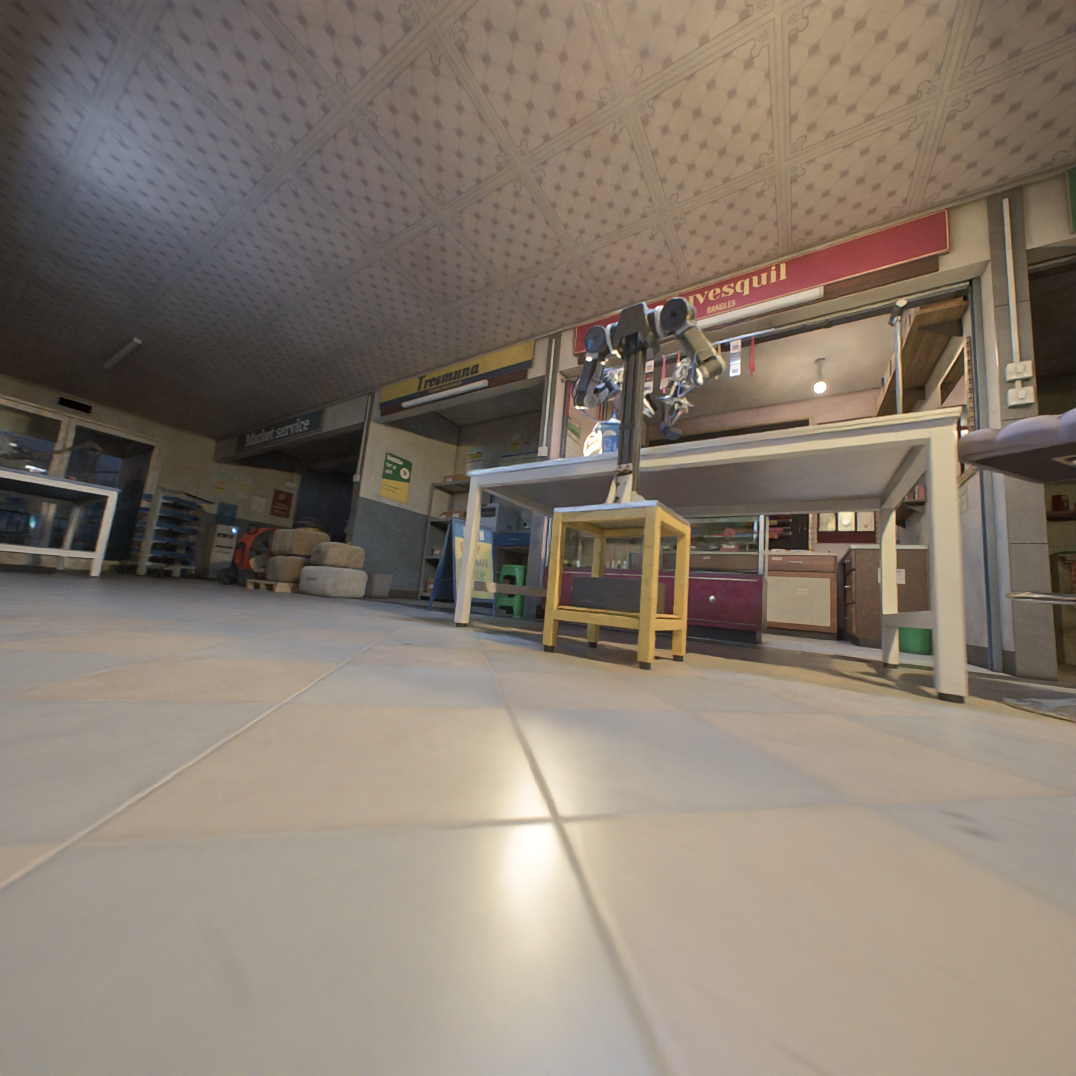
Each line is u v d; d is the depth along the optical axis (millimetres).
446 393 4007
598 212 2375
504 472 1878
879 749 561
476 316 3363
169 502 5398
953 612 1009
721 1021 169
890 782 445
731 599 2447
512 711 593
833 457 1390
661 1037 161
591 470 1630
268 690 594
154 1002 158
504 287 3019
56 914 193
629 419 1399
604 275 2829
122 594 2095
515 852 269
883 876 277
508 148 2075
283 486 8090
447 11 1602
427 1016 161
